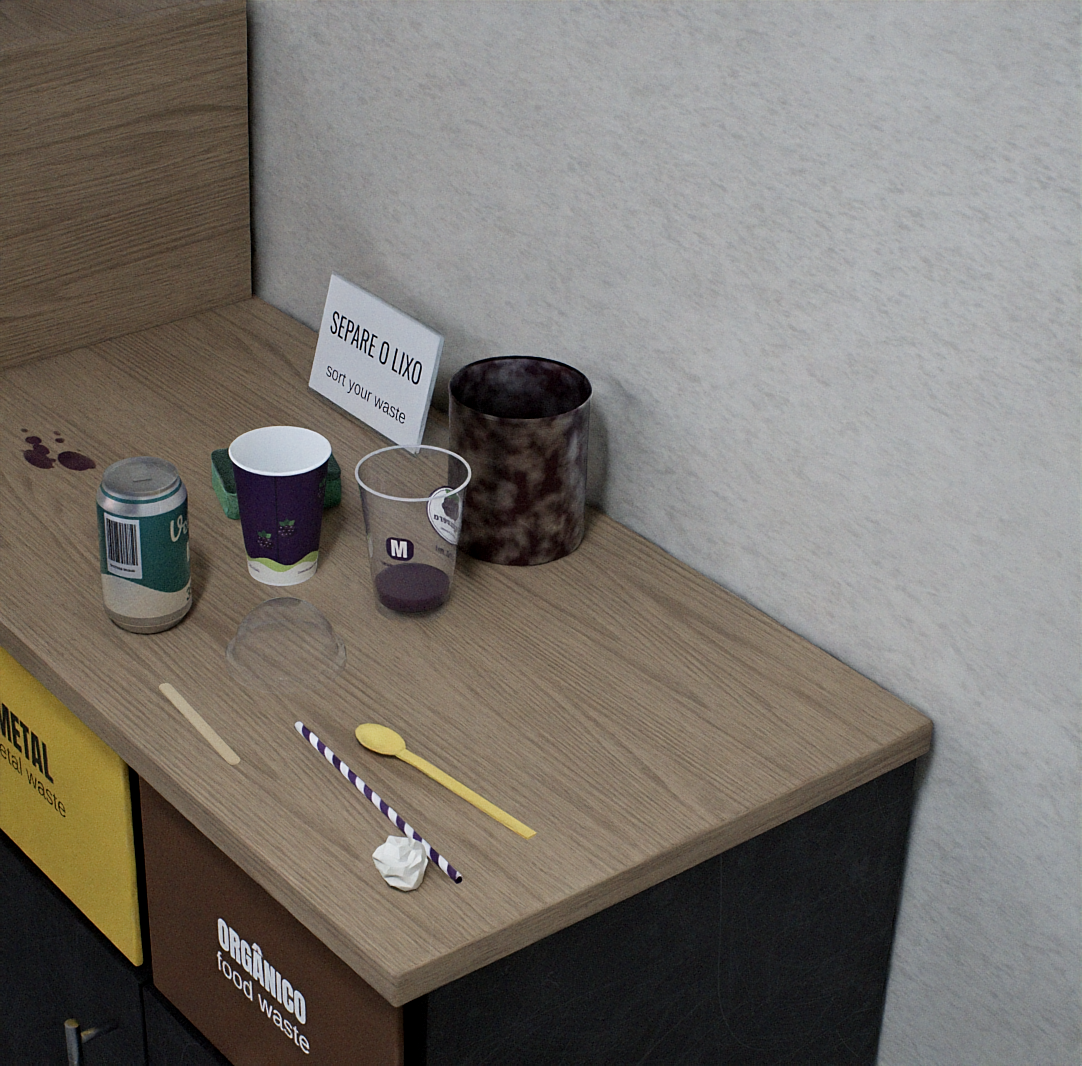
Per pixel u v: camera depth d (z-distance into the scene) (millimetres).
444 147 2043
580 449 1901
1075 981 1742
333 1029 1642
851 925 1835
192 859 1737
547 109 1918
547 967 1619
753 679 1799
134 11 2137
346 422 2123
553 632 1845
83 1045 2026
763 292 1784
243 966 1724
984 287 1607
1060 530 1621
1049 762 1696
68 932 1970
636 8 1796
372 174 2142
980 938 1811
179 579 1809
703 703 1770
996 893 1782
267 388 2174
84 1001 1991
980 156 1573
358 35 2093
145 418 2119
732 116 1751
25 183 2117
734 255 1796
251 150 2291
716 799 1671
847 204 1686
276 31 2194
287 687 1771
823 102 1673
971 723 1748
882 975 1896
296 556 1877
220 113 2215
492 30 1942
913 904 1862
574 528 1935
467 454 1891
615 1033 1702
